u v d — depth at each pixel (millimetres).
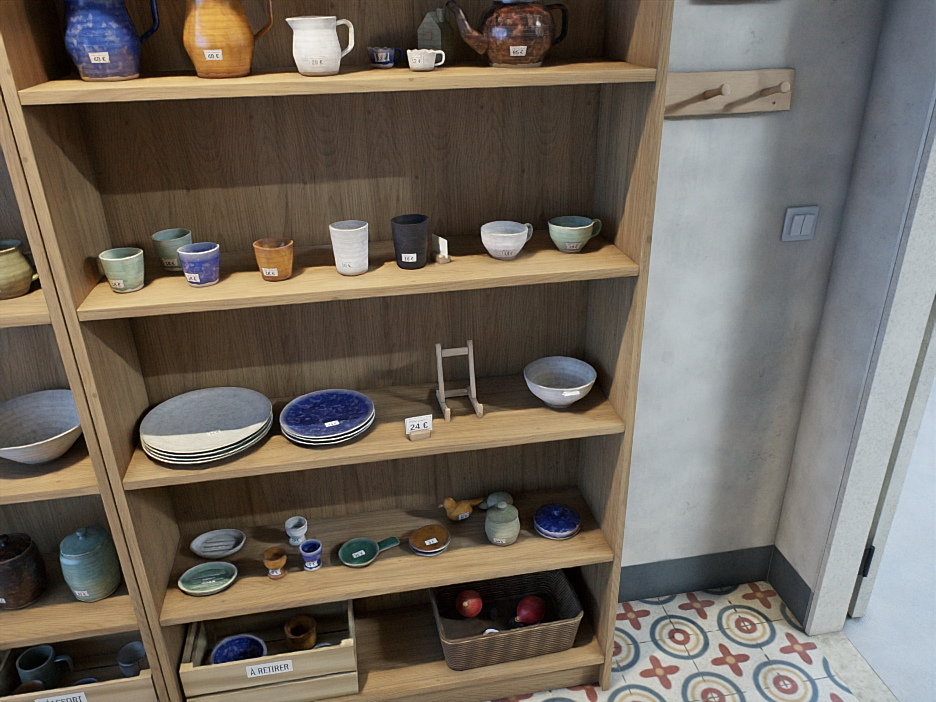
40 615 1559
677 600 2173
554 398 1563
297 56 1199
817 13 1534
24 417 1513
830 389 1855
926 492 2617
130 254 1334
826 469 1901
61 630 1521
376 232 1553
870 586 2045
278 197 1486
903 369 1698
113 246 1467
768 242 1745
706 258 1733
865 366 1720
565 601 1924
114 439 1372
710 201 1672
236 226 1495
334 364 1665
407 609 1997
